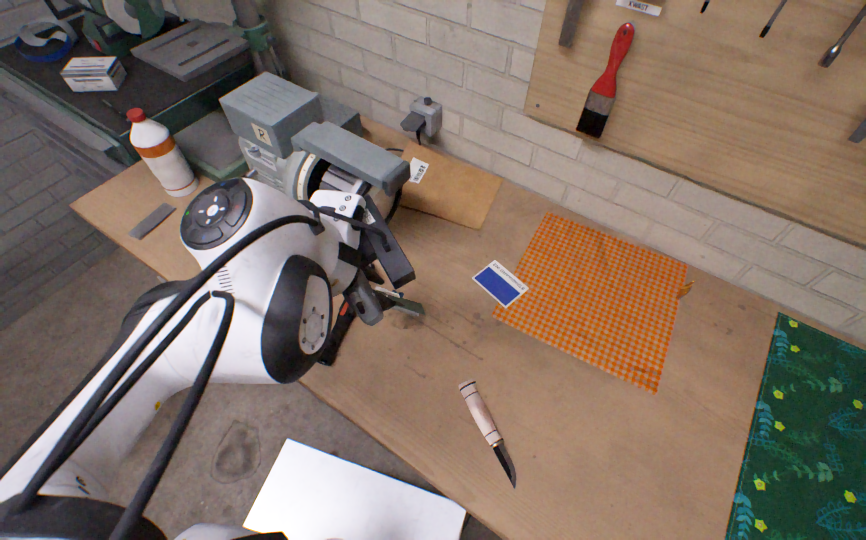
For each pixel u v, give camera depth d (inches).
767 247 35.55
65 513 8.56
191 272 39.81
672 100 31.23
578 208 44.39
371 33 44.28
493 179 47.37
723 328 37.04
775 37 25.52
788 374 34.62
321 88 55.41
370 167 31.16
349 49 47.69
